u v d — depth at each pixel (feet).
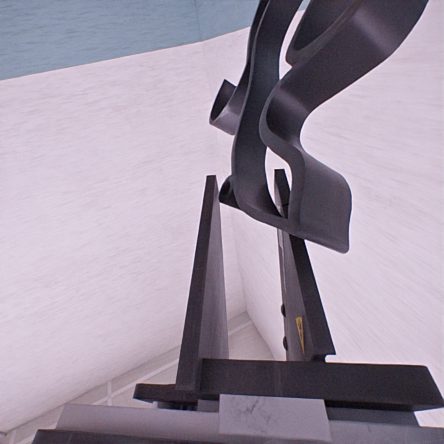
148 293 4.217
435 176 0.941
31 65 2.087
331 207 0.188
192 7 2.323
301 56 0.251
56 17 1.994
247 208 0.244
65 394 4.801
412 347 1.379
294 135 0.297
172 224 3.624
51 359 4.114
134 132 2.715
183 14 2.324
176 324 5.069
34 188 2.608
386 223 1.232
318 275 2.064
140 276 3.925
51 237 2.975
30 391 4.332
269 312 4.001
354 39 0.209
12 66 2.043
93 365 4.670
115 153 2.753
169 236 3.725
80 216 2.982
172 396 0.236
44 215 2.802
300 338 0.208
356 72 0.236
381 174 1.155
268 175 2.233
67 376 4.528
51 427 4.648
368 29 0.201
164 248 3.814
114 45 2.239
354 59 0.225
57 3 1.954
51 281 3.306
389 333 1.513
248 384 0.169
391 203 1.163
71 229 3.025
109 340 4.466
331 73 0.243
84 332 4.090
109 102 2.465
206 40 2.386
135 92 2.510
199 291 0.210
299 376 0.168
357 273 1.584
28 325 3.543
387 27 0.201
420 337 1.300
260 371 0.174
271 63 0.427
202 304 0.200
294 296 0.230
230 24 1.882
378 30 0.202
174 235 3.754
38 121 2.313
